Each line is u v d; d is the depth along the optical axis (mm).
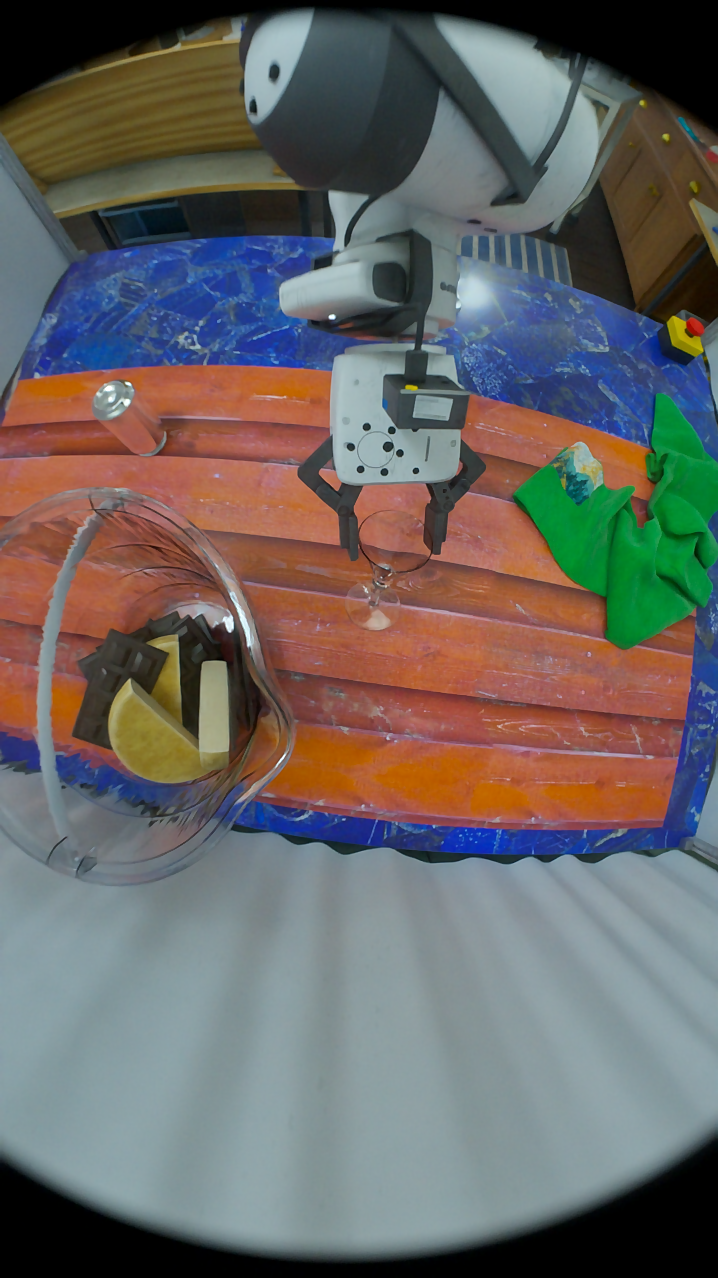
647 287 1070
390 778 493
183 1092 129
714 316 1022
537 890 412
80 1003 167
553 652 499
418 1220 71
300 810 492
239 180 564
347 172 92
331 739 495
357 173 94
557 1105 133
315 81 58
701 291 945
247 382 514
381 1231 68
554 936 318
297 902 357
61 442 513
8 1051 113
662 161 755
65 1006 159
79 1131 89
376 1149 114
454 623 500
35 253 445
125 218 954
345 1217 75
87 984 184
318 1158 106
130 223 992
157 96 360
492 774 493
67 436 513
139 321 522
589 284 1348
